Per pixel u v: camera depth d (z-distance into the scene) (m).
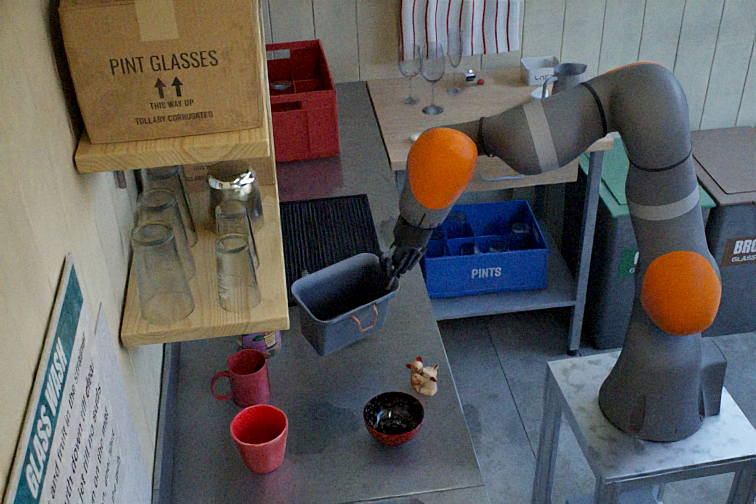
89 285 1.269
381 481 1.690
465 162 1.663
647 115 1.563
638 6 3.155
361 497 1.660
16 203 0.969
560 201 3.593
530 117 1.642
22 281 0.962
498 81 3.125
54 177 1.139
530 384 3.172
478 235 3.421
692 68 3.324
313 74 2.976
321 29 3.055
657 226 1.732
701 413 2.035
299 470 1.719
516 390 3.150
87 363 1.167
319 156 2.717
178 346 1.990
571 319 3.204
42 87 1.127
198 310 1.458
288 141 2.661
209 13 1.170
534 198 3.521
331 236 2.362
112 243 1.462
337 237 2.356
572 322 3.196
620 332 3.261
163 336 1.427
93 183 1.365
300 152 2.689
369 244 2.312
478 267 3.101
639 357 1.945
